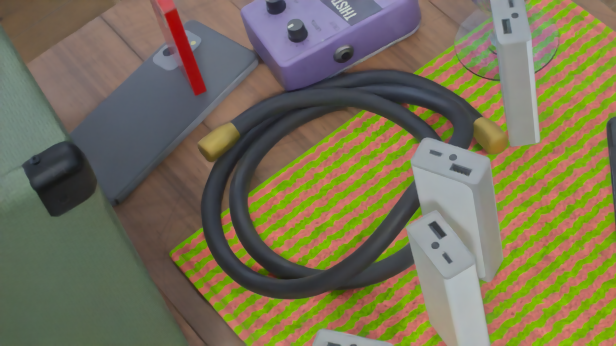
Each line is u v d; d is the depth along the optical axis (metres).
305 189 0.923
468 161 0.779
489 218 0.809
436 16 1.002
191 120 0.969
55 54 1.042
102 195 0.627
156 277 0.905
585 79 0.940
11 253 0.612
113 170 0.954
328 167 0.931
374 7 0.961
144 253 0.918
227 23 1.031
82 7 2.158
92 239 0.637
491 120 0.932
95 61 1.030
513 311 0.843
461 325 0.781
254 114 0.937
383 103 0.935
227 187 0.940
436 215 0.761
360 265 0.829
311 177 0.928
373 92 0.948
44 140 0.606
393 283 0.868
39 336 0.664
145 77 1.001
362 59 0.982
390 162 0.925
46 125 0.611
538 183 0.895
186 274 0.898
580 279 0.848
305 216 0.910
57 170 0.596
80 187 0.607
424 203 0.814
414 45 0.988
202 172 0.951
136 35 1.039
